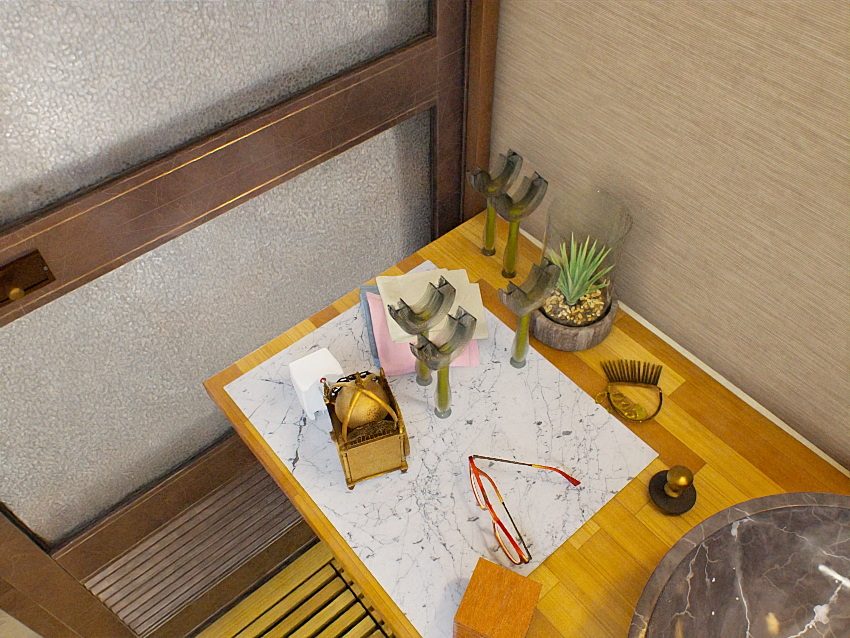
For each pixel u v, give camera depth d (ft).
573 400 3.062
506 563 2.625
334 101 2.863
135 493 3.570
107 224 2.516
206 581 4.568
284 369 3.186
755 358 2.906
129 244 2.627
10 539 3.132
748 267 2.695
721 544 2.258
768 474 2.839
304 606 4.975
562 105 3.020
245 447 3.918
